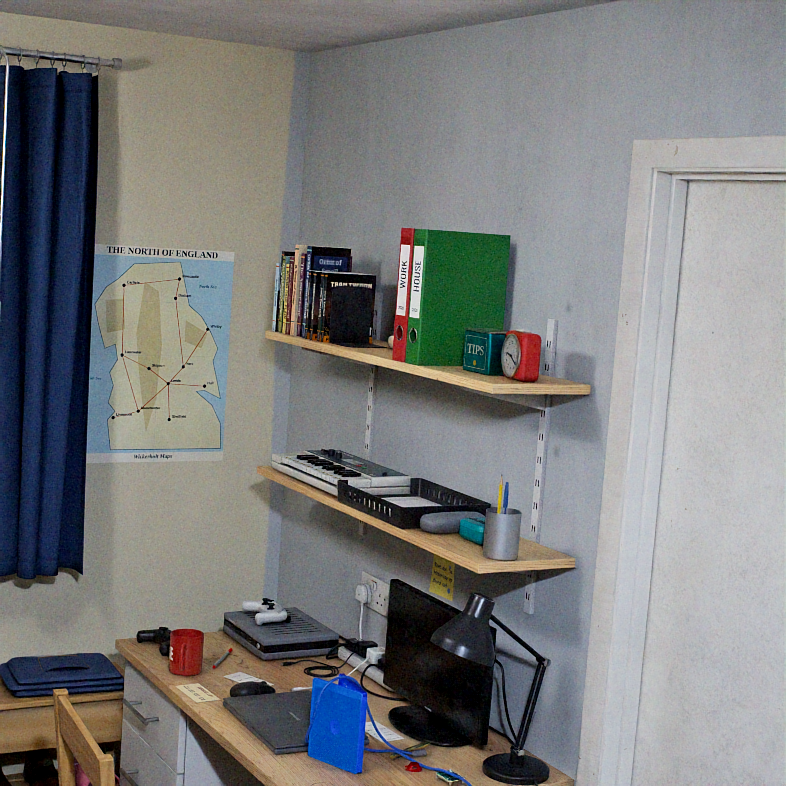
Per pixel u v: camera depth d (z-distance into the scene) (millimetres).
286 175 4112
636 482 2838
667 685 2830
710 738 2719
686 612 2782
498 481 3235
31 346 3630
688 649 2776
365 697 2903
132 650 3637
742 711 2644
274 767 2924
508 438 3201
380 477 3468
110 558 4014
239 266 4081
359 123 3833
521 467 3155
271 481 4222
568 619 3000
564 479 3015
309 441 4091
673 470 2819
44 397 3673
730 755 2671
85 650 4015
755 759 2613
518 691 3161
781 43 2465
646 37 2784
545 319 3078
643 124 2792
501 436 3225
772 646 2577
